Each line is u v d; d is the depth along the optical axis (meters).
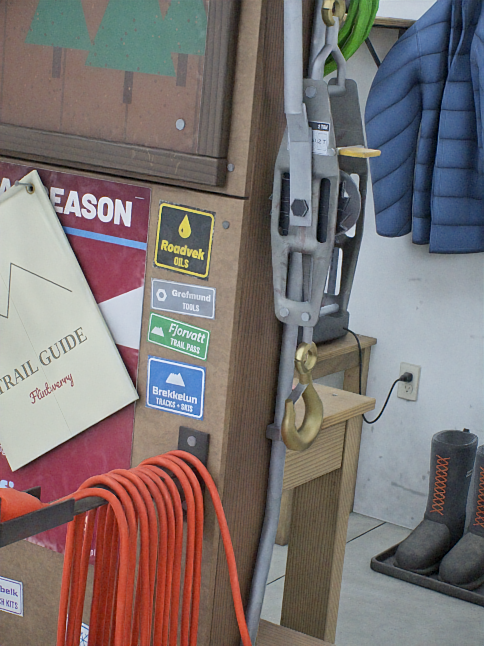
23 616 1.786
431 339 4.133
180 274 1.576
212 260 1.549
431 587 3.803
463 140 3.840
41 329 1.686
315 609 2.302
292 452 2.094
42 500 1.738
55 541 1.735
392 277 4.178
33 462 1.738
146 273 1.603
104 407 1.646
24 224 1.680
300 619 2.321
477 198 3.902
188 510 1.536
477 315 4.040
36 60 1.641
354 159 1.526
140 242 1.599
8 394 1.731
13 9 1.651
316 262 1.501
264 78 1.503
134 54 1.560
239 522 1.640
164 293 1.591
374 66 4.120
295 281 1.610
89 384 1.655
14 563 1.782
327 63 1.646
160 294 1.595
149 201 1.584
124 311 1.625
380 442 4.275
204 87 1.500
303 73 1.566
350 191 1.527
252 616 1.676
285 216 1.525
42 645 1.774
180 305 1.581
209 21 1.486
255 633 1.680
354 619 3.578
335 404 2.195
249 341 1.581
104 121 1.597
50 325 1.677
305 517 2.289
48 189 1.666
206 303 1.560
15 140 1.660
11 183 1.698
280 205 1.527
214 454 1.582
